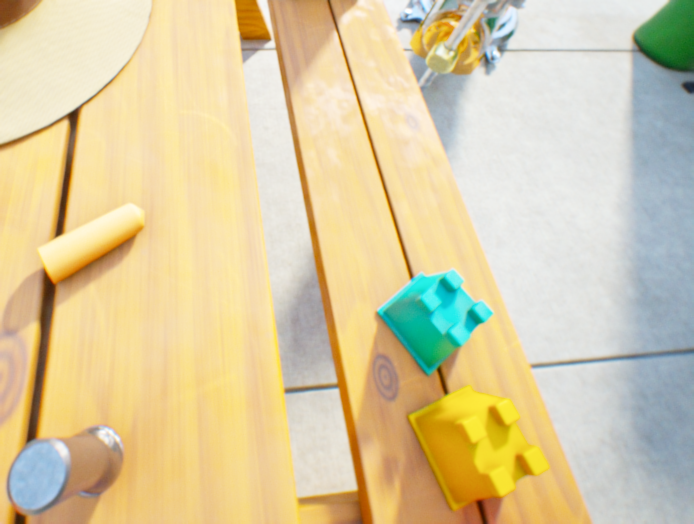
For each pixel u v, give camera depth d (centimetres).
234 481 24.4
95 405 25.7
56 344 27.3
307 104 78.2
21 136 34.6
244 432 25.7
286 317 99.4
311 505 51.2
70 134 37.1
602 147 136.1
